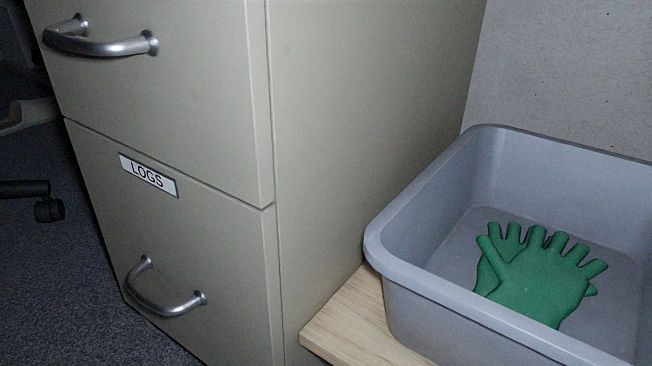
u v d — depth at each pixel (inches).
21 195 35.46
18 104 53.47
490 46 31.11
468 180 25.23
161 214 17.95
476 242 23.79
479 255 22.87
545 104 30.62
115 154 18.05
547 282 20.04
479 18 25.19
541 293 19.48
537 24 28.76
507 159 25.35
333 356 17.80
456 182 23.36
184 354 26.51
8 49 69.54
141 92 14.75
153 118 15.03
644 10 25.23
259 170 12.87
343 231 19.13
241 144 12.74
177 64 12.89
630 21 25.83
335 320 19.21
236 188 13.89
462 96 27.52
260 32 11.04
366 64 15.94
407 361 17.52
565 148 23.36
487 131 25.05
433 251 22.71
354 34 14.60
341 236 19.12
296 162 14.22
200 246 17.12
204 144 13.87
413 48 18.92
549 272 20.64
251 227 14.36
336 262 19.60
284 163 13.67
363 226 20.87
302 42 12.44
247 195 13.69
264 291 15.68
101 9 14.00
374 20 15.38
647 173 21.57
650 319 18.03
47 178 43.43
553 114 30.60
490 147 25.48
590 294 20.38
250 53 10.99
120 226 21.23
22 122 52.39
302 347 19.56
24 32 66.24
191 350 22.93
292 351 18.81
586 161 22.97
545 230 23.60
